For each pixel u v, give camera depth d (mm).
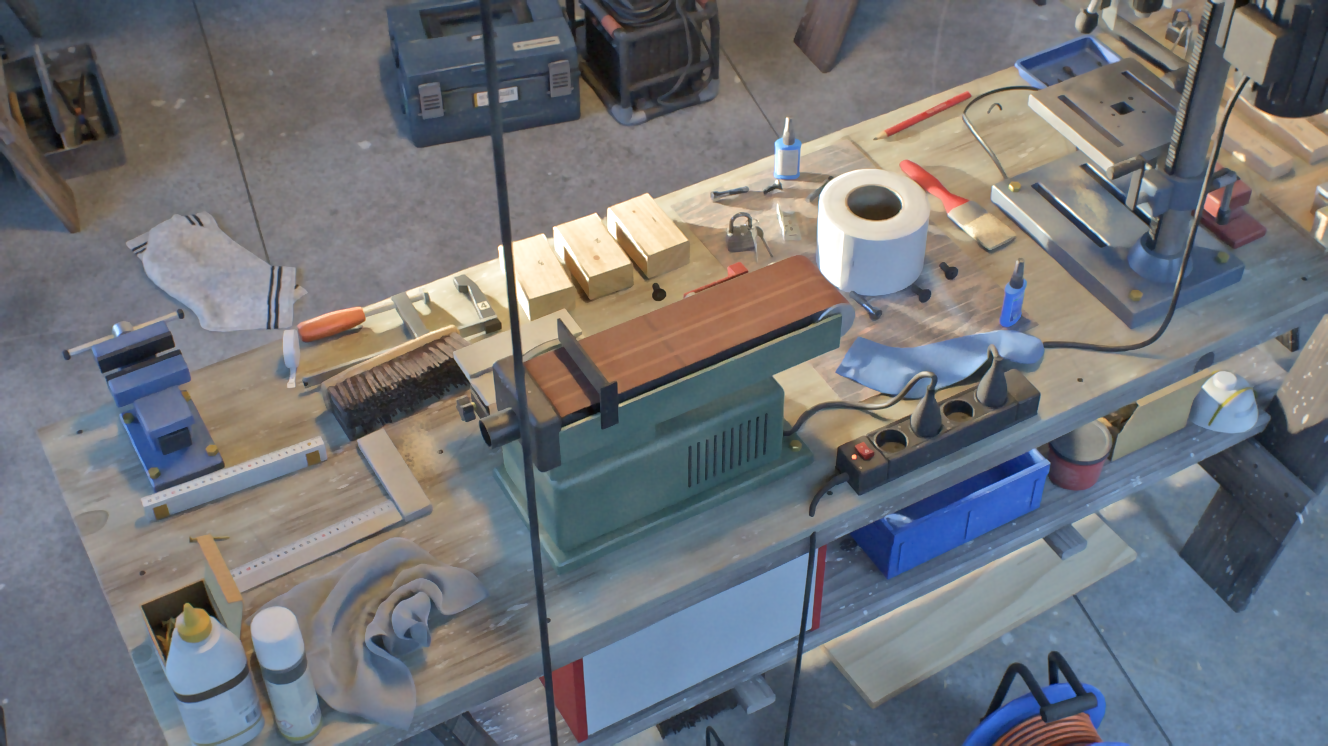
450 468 2275
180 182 4042
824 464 2268
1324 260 2524
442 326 2462
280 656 1873
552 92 4080
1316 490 2966
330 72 4332
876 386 2357
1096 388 2354
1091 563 3194
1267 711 2987
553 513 2098
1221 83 2240
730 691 2980
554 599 2124
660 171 4037
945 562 2815
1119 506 3310
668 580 2141
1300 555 3221
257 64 4362
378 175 4046
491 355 2242
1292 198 2603
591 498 2096
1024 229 2574
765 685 2695
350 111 4219
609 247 2506
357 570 2115
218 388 2385
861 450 2222
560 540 2126
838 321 2125
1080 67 2857
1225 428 2997
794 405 2342
